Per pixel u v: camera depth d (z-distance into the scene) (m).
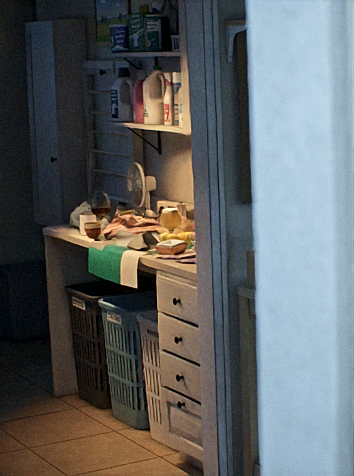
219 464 4.942
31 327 7.811
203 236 4.837
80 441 5.838
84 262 6.566
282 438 1.138
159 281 5.327
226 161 4.786
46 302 7.835
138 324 5.869
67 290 6.430
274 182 1.102
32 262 8.023
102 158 7.197
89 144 7.206
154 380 5.872
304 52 1.038
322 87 1.022
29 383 6.861
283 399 1.129
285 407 1.128
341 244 1.039
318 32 1.017
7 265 7.939
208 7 4.652
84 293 6.556
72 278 6.543
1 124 7.833
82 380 6.471
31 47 7.431
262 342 1.150
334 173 1.027
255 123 1.118
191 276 5.113
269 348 1.141
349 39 1.013
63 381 6.591
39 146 7.484
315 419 1.087
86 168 7.330
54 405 6.432
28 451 5.714
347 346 1.056
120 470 5.424
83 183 7.333
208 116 4.712
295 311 1.096
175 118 5.929
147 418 5.977
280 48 1.068
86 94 7.163
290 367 1.113
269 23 1.079
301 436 1.109
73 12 7.350
